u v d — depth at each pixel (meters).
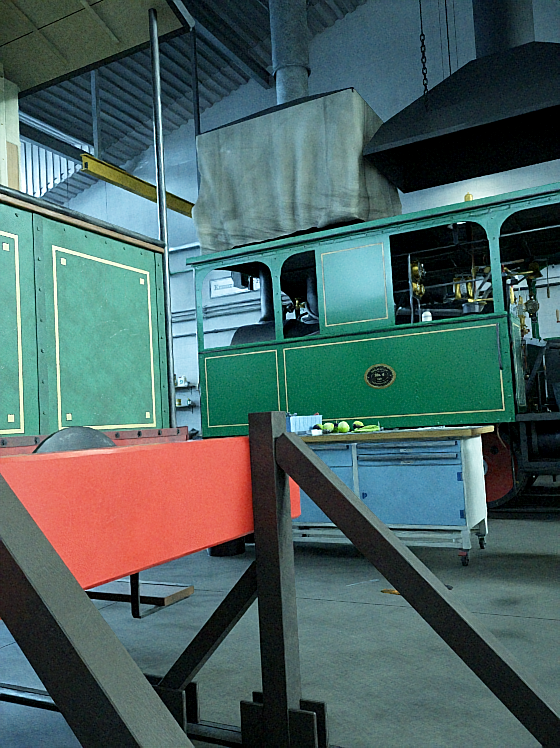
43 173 13.487
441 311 6.708
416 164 7.858
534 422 5.749
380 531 1.753
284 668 1.853
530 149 7.349
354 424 4.856
